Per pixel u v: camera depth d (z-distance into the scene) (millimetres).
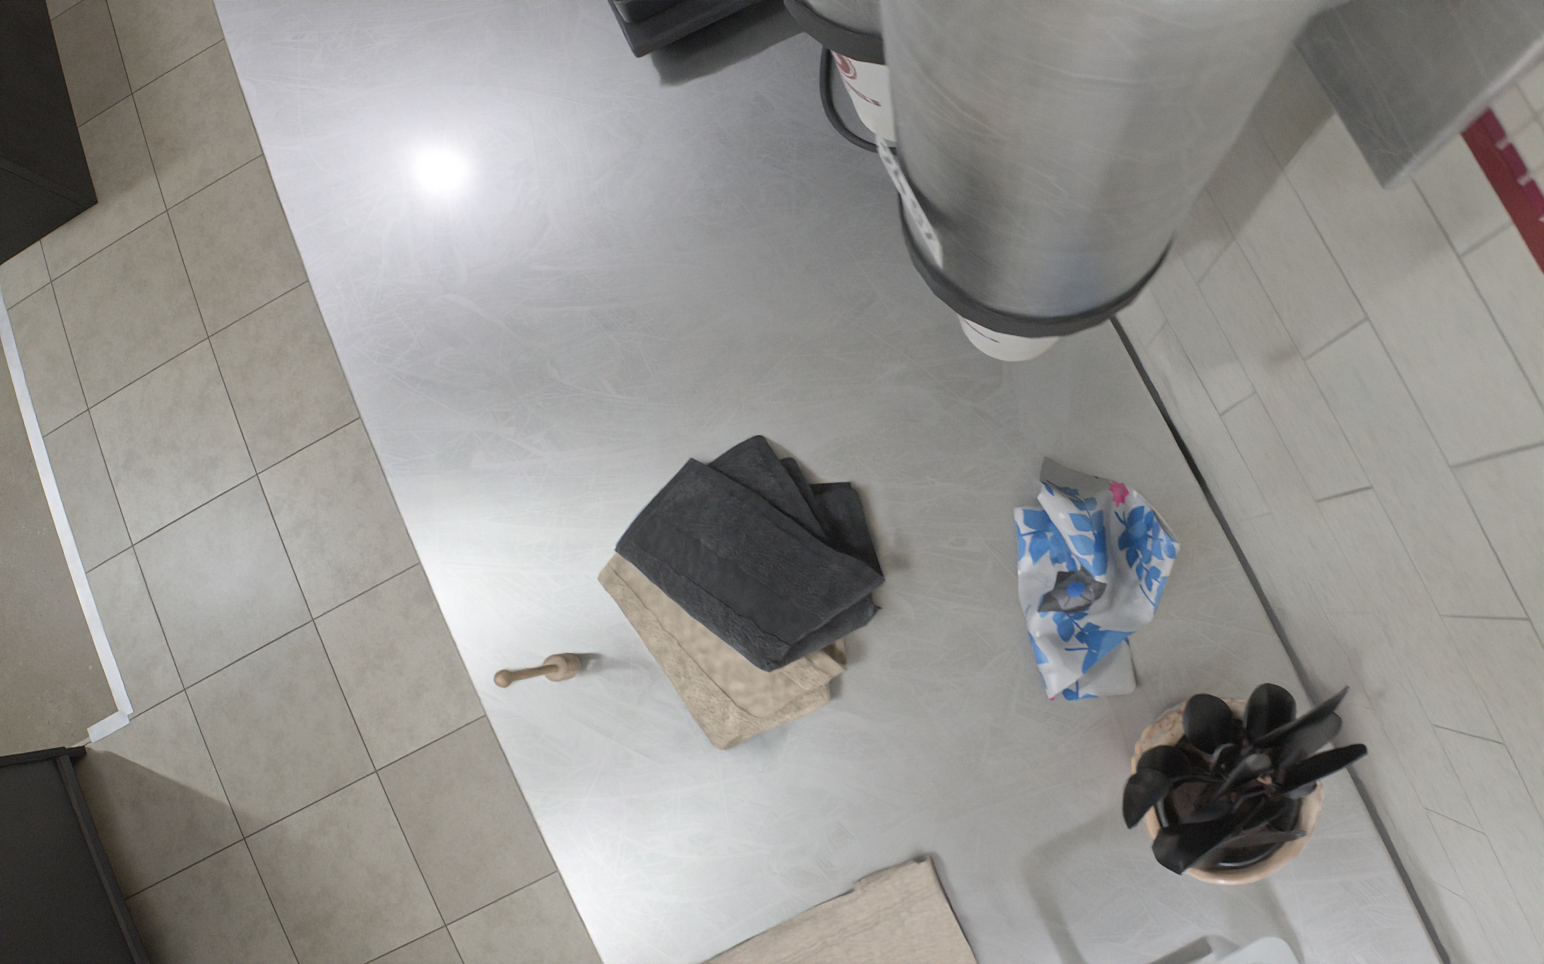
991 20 179
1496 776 474
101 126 1693
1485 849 528
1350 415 452
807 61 744
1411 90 275
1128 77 185
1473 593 417
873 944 661
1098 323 373
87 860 1448
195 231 1666
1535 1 215
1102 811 680
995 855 676
